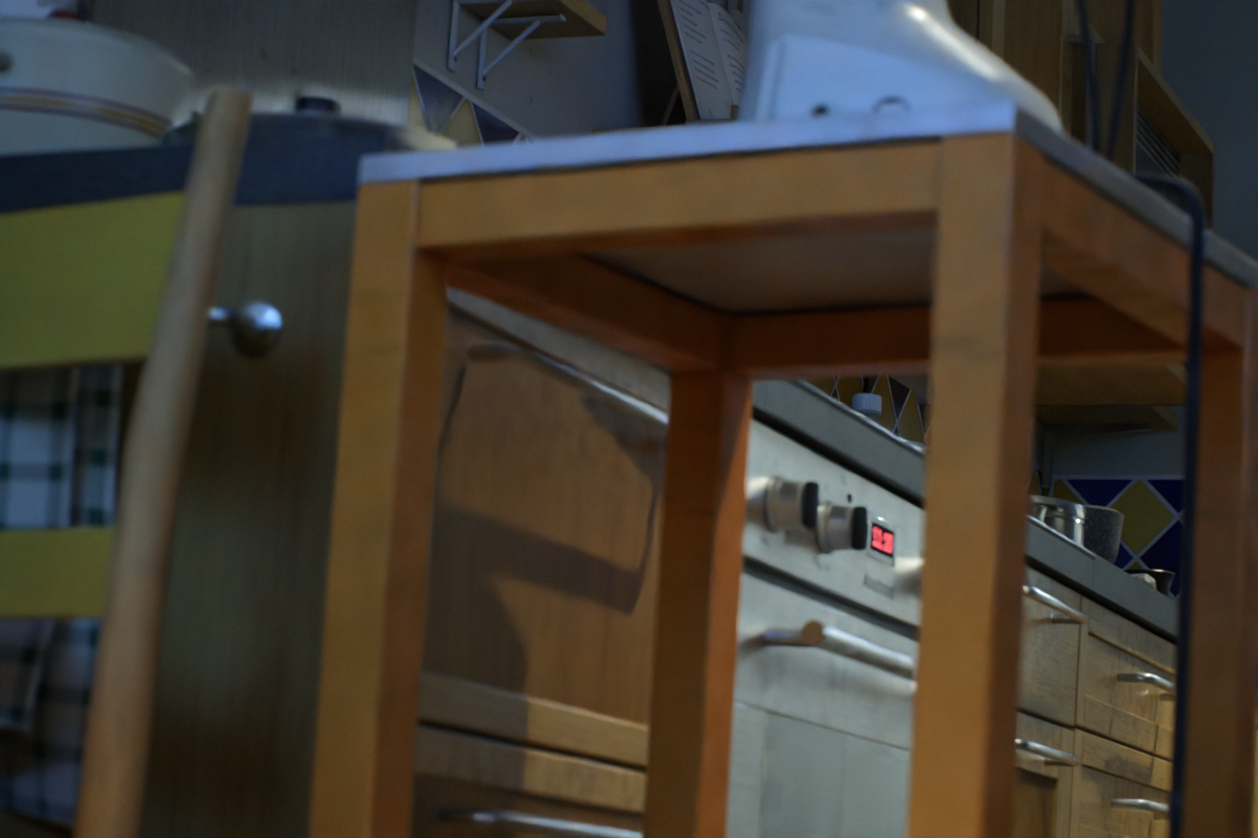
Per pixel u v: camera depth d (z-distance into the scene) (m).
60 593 1.585
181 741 1.733
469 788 1.887
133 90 1.923
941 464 1.508
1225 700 1.779
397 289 1.690
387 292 1.693
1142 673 3.425
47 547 1.596
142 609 1.551
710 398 1.988
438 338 1.710
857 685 2.572
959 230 1.524
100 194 1.816
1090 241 1.606
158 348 1.590
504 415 1.940
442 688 1.848
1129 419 5.374
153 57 1.938
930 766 1.483
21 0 2.113
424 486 1.694
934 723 1.486
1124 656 3.479
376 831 1.646
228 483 1.750
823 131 1.573
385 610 1.659
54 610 1.585
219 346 1.767
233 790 1.716
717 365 1.982
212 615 1.739
